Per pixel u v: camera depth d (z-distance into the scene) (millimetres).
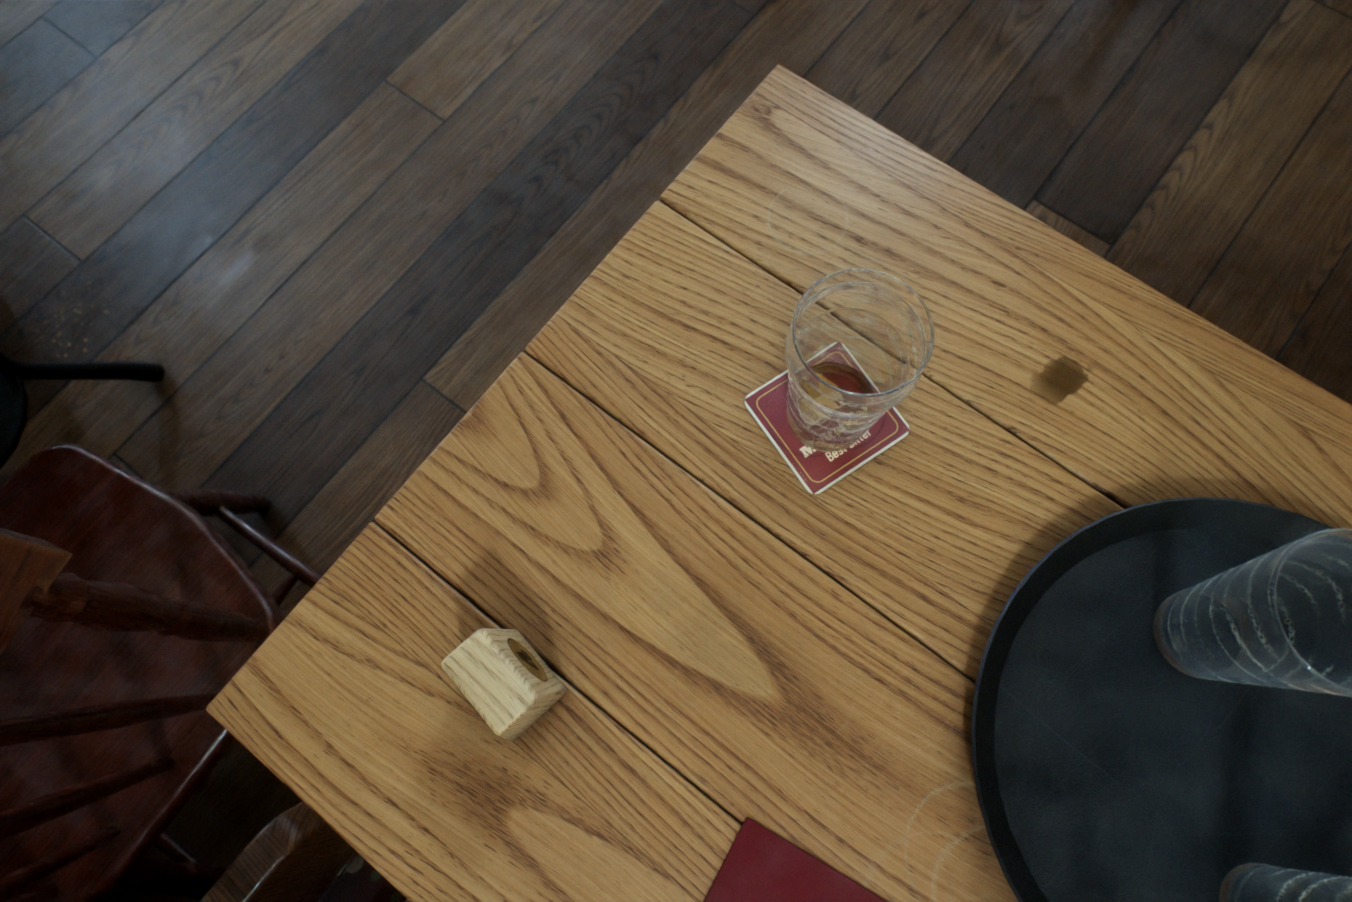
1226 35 1637
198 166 1604
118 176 1601
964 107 1604
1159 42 1637
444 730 586
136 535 925
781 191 706
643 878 556
